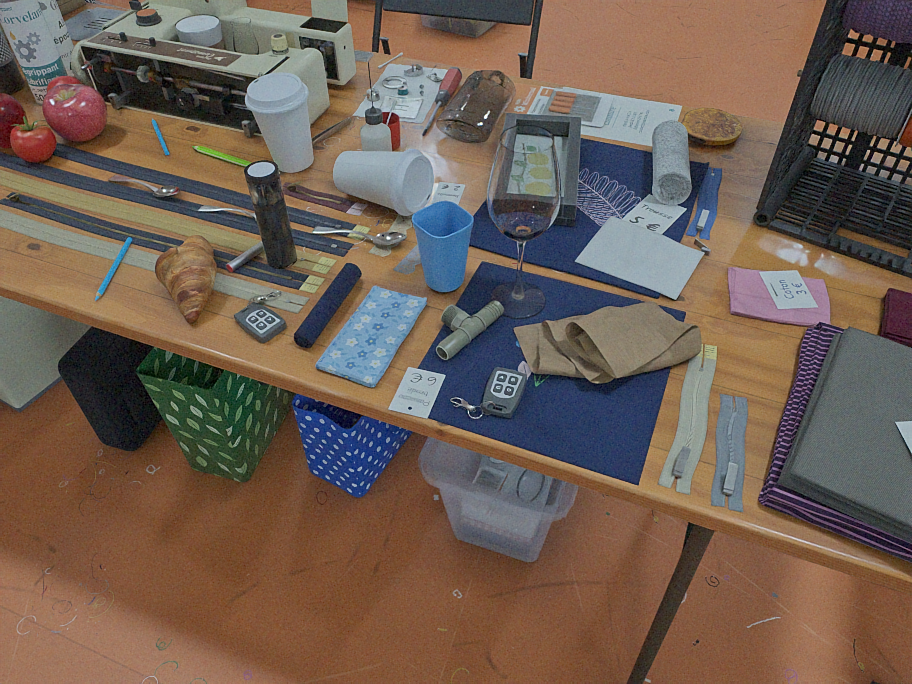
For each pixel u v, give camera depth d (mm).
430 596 1442
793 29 3258
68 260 990
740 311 892
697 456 751
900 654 1351
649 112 1246
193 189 1103
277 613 1422
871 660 1344
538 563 1488
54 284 955
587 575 1468
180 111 1264
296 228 1032
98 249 1004
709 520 710
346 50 1276
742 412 790
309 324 862
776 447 743
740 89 2876
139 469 1662
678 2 3488
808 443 696
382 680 1332
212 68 1151
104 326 920
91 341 1543
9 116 1150
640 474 736
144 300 931
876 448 691
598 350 823
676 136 1081
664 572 1470
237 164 1148
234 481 1636
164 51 1190
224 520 1567
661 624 1072
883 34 859
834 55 977
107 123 1247
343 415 1722
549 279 947
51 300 935
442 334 879
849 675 1326
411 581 1465
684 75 2966
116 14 1569
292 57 1170
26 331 1719
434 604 1431
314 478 1639
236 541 1532
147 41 1218
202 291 899
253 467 1640
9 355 1703
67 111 1145
